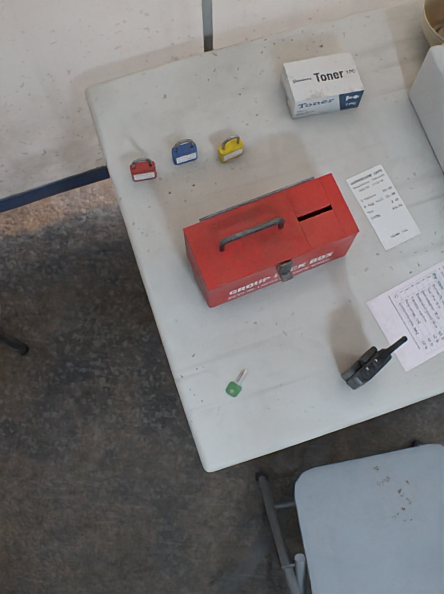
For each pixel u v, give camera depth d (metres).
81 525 1.956
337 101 1.384
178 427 2.018
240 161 1.399
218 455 1.275
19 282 2.113
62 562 1.933
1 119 1.578
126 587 1.918
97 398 2.036
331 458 1.996
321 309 1.333
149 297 1.344
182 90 1.435
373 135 1.411
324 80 1.363
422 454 1.565
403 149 1.405
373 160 1.399
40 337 2.076
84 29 1.376
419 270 1.349
